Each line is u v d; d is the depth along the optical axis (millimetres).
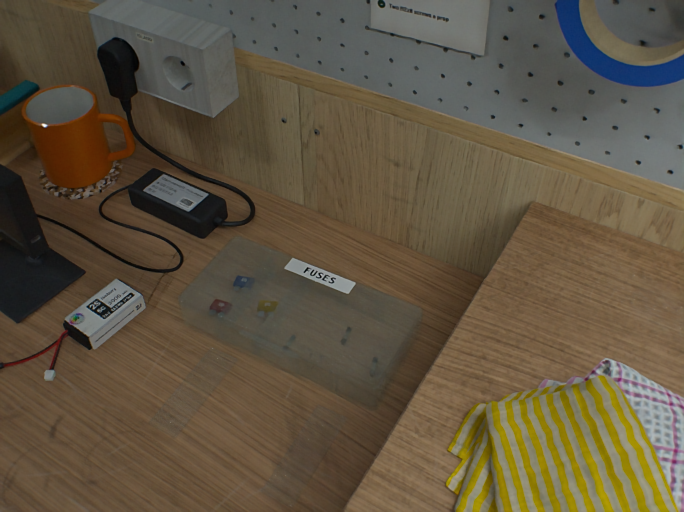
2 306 737
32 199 860
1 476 615
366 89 700
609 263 621
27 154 919
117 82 777
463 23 602
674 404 484
